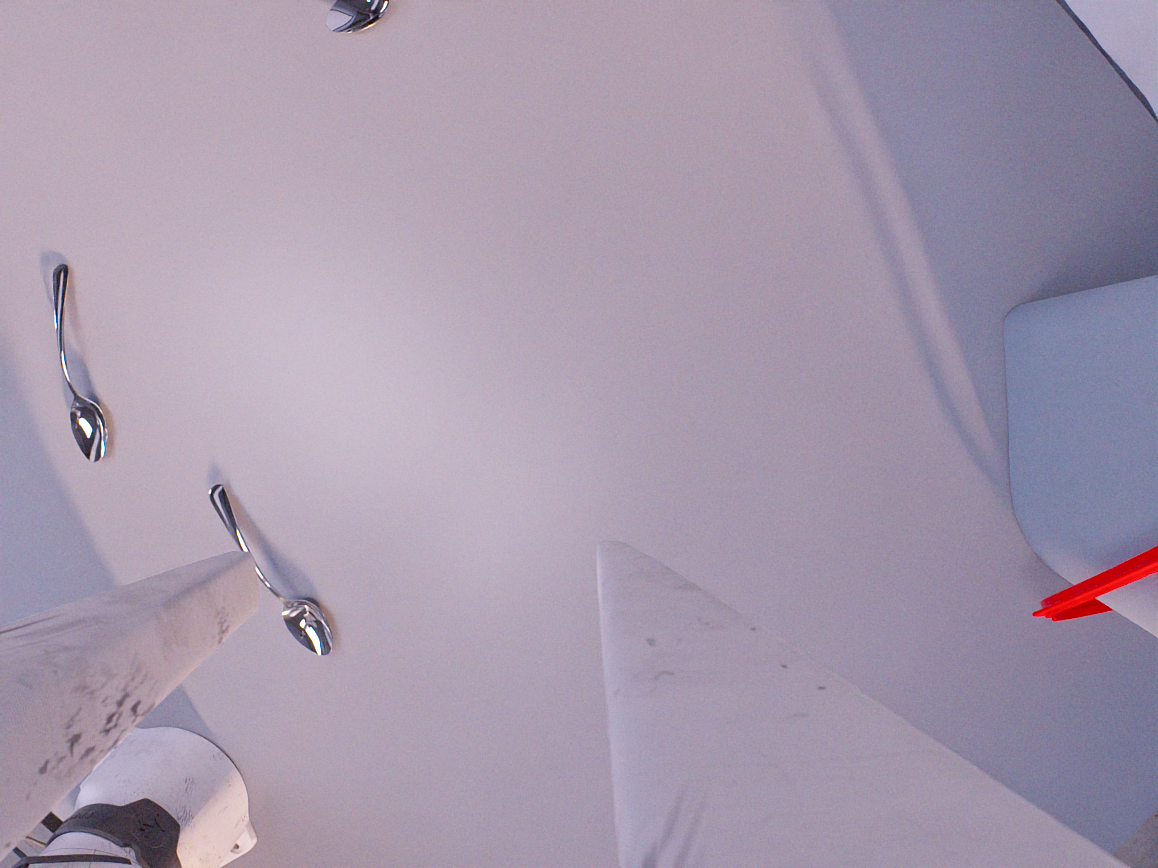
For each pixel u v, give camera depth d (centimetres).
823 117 52.4
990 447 55.9
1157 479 37.9
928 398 55.4
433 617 57.8
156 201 53.2
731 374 55.1
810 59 51.8
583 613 57.7
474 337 54.7
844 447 55.9
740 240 53.7
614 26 51.5
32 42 51.2
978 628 58.1
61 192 53.0
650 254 53.9
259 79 51.9
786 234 53.6
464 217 53.5
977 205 53.3
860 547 57.0
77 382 55.1
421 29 51.5
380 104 52.3
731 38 51.6
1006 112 52.2
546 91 52.2
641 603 8.3
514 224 53.6
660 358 54.9
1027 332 50.9
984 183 53.0
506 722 59.1
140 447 55.9
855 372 55.1
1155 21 45.0
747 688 5.9
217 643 10.2
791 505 56.5
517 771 59.7
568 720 59.1
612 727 6.1
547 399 55.4
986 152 52.7
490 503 56.5
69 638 7.3
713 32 51.6
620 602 8.5
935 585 57.5
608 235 53.7
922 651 58.3
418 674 58.5
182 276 54.0
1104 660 58.7
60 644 7.1
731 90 52.2
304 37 51.5
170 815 51.1
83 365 54.9
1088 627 58.2
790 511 56.6
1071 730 59.6
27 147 52.4
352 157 52.8
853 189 53.2
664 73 52.0
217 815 55.9
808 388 55.2
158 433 55.7
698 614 7.9
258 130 52.5
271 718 59.1
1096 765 60.2
